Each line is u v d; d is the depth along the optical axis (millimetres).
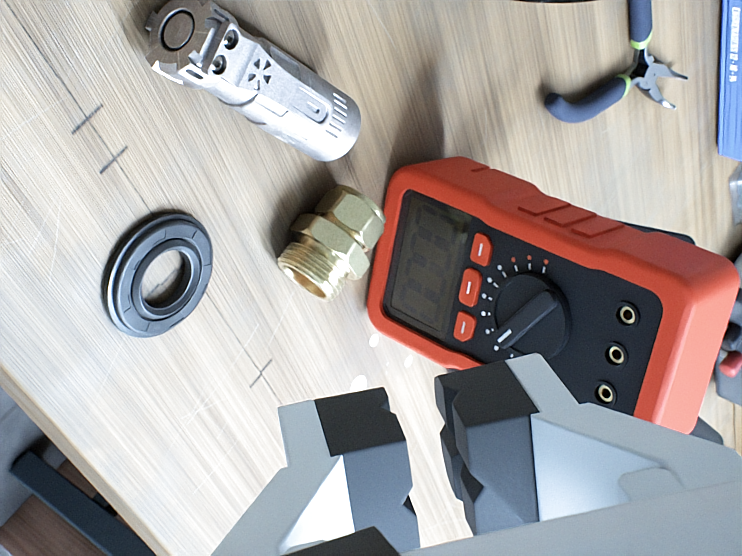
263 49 344
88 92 325
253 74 332
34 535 1583
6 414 1537
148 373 388
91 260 349
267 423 453
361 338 483
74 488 1516
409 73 439
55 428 370
